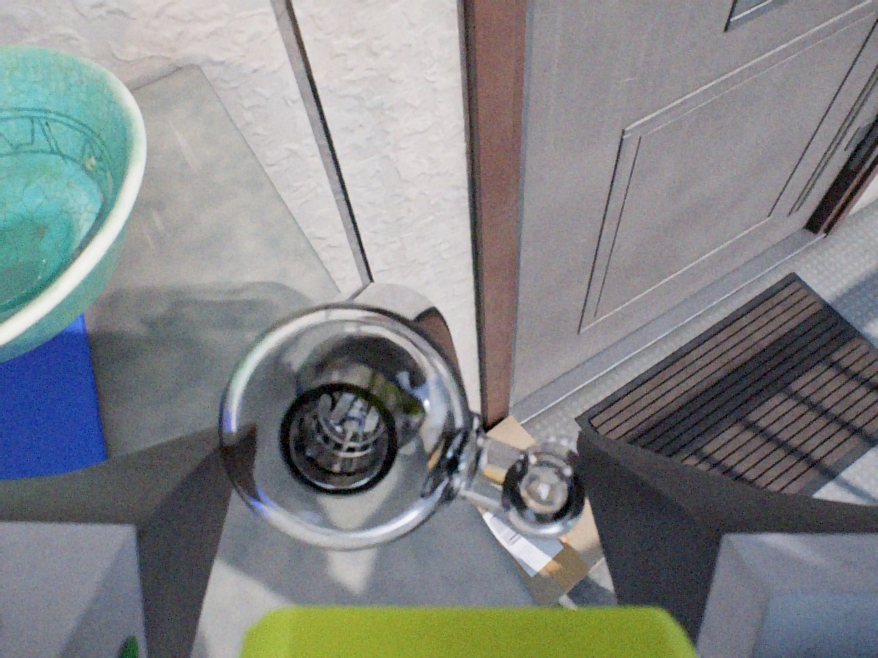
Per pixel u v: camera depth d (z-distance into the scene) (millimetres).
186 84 362
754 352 1290
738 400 1247
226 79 401
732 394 1253
